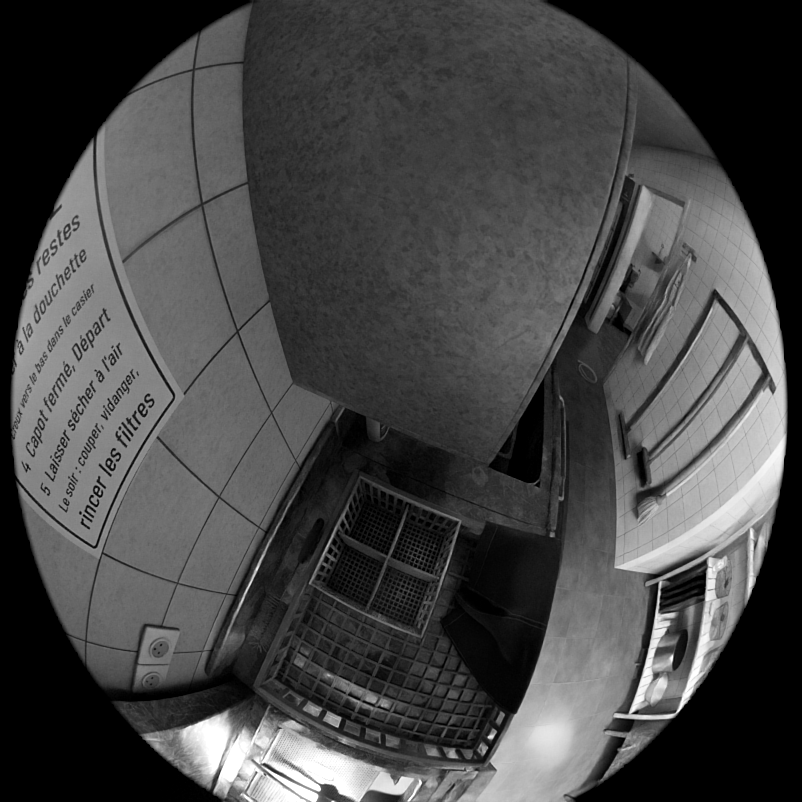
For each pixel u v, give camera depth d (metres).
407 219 0.170
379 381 0.319
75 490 0.065
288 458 0.470
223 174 0.144
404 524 0.555
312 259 0.228
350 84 0.093
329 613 0.433
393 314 0.241
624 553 1.123
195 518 0.249
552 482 0.633
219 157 0.127
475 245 0.165
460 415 0.301
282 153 0.147
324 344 0.312
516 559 0.426
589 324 2.749
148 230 0.100
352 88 0.096
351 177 0.156
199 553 0.258
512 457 0.977
